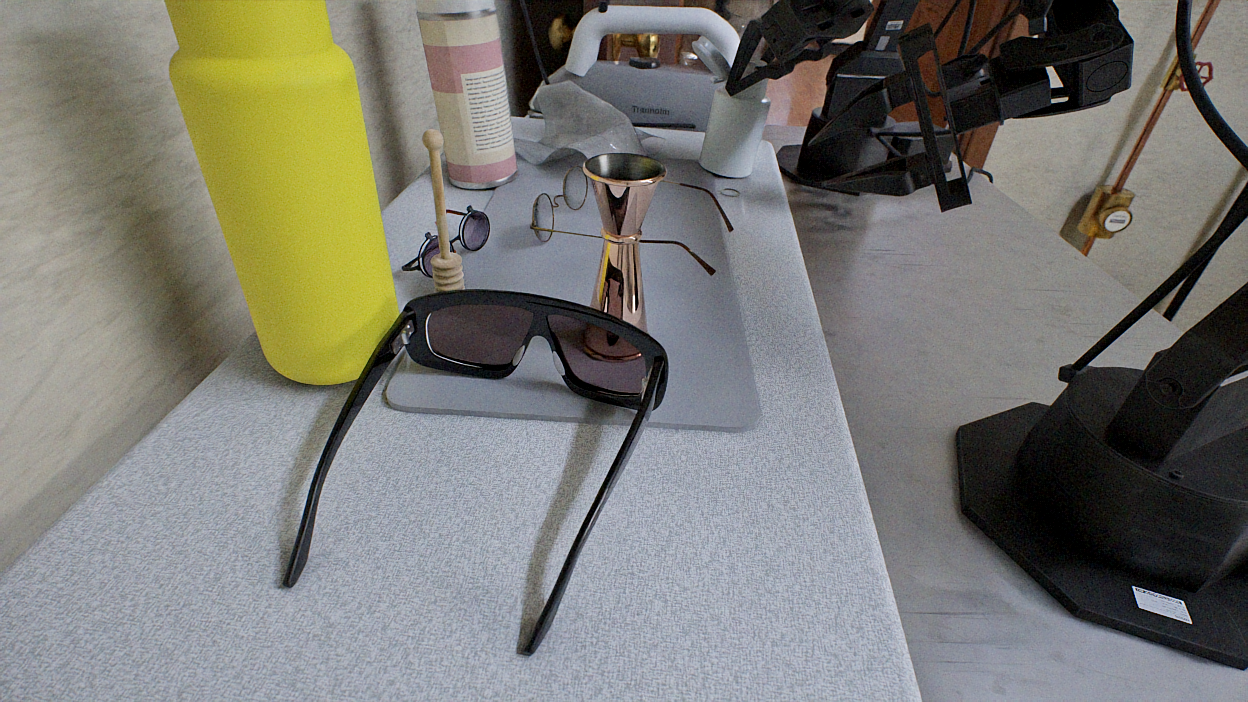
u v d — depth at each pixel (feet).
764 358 1.314
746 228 1.837
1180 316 6.440
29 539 0.991
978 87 1.704
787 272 1.628
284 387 1.162
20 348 0.947
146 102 1.124
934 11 10.822
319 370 1.106
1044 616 1.234
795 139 3.687
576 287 1.485
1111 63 1.529
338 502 0.954
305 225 0.962
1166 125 5.453
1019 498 1.443
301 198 0.939
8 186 0.907
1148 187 5.759
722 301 1.467
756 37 1.826
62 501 1.041
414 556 0.885
